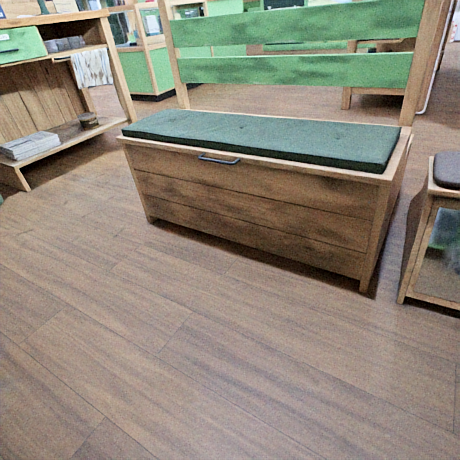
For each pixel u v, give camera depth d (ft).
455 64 11.792
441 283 2.948
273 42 3.621
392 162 2.723
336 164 2.719
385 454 2.214
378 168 2.544
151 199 4.540
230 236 4.063
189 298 3.588
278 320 3.222
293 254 3.633
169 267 4.055
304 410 2.502
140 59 10.741
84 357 3.101
